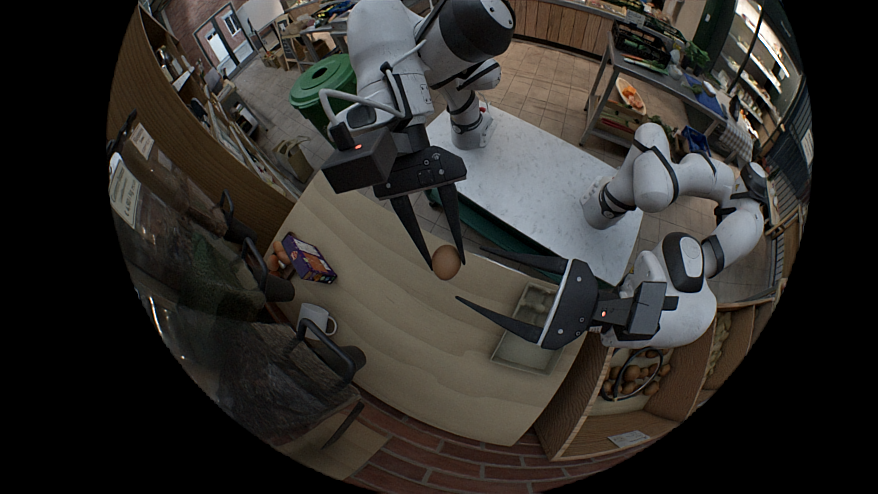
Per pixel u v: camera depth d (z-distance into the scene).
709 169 0.284
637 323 0.081
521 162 0.841
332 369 0.143
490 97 2.014
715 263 0.160
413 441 0.144
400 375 0.326
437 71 0.284
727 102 0.730
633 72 0.915
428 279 0.486
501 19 0.210
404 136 0.223
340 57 1.373
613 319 0.128
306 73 1.310
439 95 2.098
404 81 0.222
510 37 0.236
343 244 0.550
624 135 1.338
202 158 0.352
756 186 0.135
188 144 0.292
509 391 0.284
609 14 1.751
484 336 0.388
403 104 0.212
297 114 2.245
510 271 0.480
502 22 0.212
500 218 0.720
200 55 2.738
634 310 0.090
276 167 1.657
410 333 0.401
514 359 0.336
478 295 0.453
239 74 4.107
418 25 0.262
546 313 0.394
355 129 0.194
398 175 0.254
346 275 0.495
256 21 3.170
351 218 0.598
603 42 2.060
